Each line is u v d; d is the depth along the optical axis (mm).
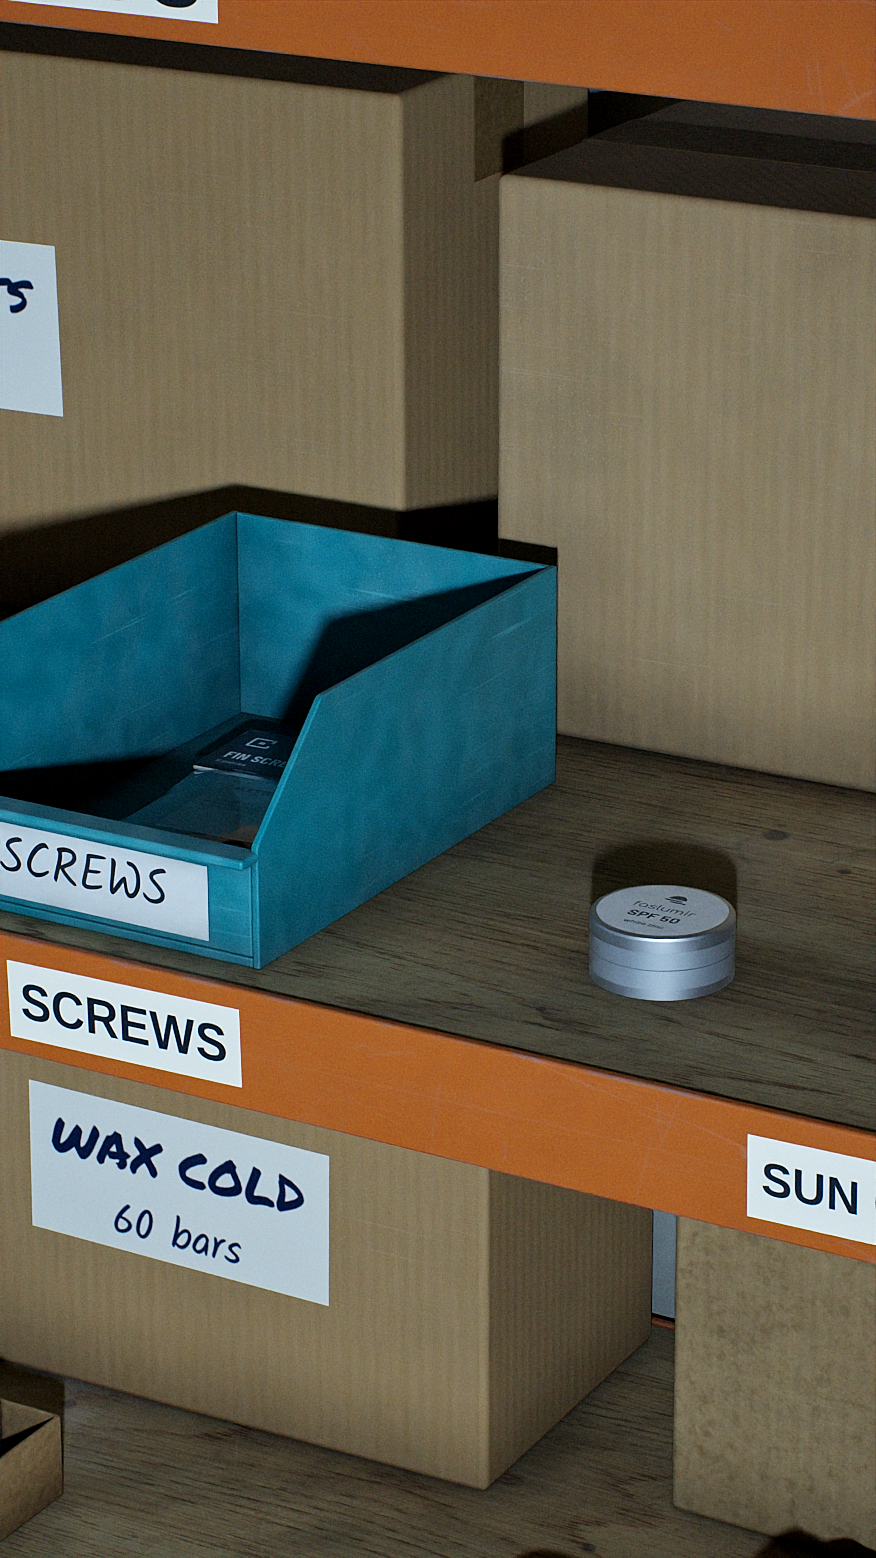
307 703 1795
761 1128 1458
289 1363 2009
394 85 1790
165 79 1823
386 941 1596
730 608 1738
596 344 1730
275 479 1859
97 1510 1966
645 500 1742
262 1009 1549
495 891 1641
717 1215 1478
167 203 1842
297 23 1414
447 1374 1967
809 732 1738
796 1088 1476
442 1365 1966
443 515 1867
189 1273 2021
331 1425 2009
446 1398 1971
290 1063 1550
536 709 1723
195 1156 1997
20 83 1858
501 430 1764
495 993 1552
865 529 1697
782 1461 1924
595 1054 1503
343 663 1780
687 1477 1954
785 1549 1933
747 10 1333
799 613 1723
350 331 1818
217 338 1851
